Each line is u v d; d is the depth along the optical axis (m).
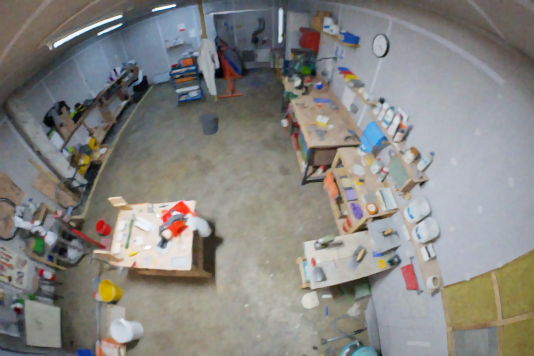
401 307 1.319
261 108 4.188
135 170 3.183
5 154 0.914
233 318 1.847
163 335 1.629
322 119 2.422
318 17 2.145
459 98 0.741
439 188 1.016
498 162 0.491
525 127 0.259
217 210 2.701
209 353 1.557
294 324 1.798
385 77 1.506
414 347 0.943
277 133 3.655
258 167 3.157
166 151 3.446
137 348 1.441
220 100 4.470
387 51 1.322
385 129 1.529
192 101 4.532
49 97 1.810
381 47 1.373
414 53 1.015
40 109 1.636
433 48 0.799
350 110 2.399
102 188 2.939
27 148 1.445
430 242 1.079
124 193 2.873
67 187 2.295
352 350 1.352
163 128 3.901
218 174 3.084
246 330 1.761
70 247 1.932
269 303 1.962
